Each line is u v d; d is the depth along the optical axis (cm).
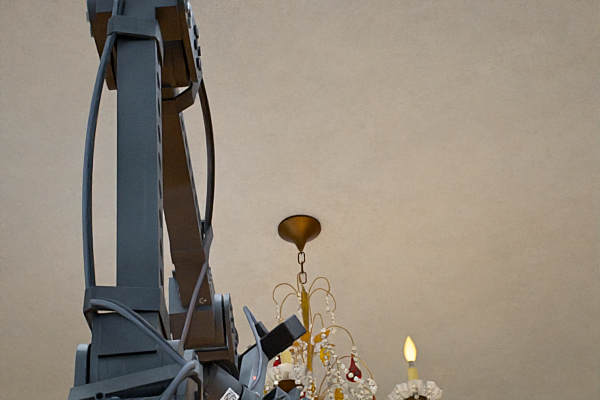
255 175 426.1
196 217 157.3
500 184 435.5
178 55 139.6
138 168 123.3
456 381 515.5
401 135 416.6
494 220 448.2
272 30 382.9
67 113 402.1
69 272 455.8
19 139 408.9
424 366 507.2
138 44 130.3
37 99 397.3
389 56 392.6
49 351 487.5
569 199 442.6
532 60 396.8
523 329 493.5
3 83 392.0
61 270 454.8
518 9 382.3
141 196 121.8
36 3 371.2
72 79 392.3
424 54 392.7
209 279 166.6
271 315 479.2
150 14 132.1
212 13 377.2
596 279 474.3
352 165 425.2
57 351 487.8
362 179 430.2
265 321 481.6
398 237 451.9
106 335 113.6
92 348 113.1
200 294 166.2
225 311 169.5
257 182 428.5
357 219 444.1
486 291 475.9
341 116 409.2
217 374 173.9
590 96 408.8
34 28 377.6
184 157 150.9
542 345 501.5
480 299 479.1
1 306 467.1
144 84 128.0
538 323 491.4
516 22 385.7
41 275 456.2
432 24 384.6
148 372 109.2
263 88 399.1
